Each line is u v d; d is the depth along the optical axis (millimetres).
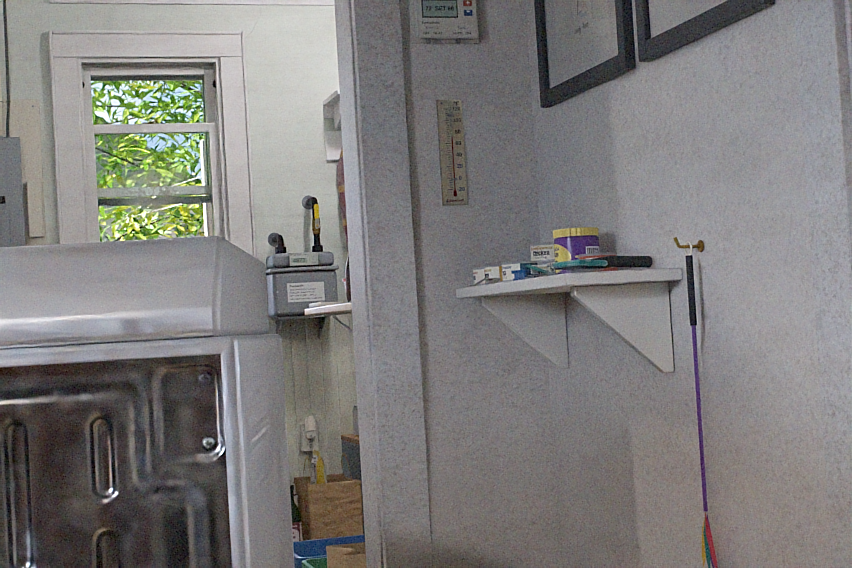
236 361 1186
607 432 2583
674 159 2269
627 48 2386
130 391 1195
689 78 2206
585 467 2693
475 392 2811
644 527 2447
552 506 2845
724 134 2106
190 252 1237
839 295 1797
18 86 5526
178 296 1196
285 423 1757
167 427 1207
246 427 1219
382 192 2757
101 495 1188
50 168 5544
